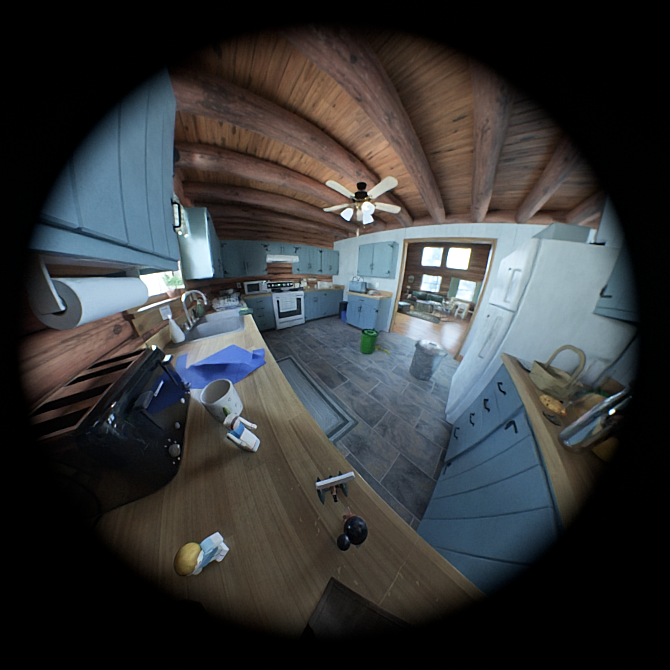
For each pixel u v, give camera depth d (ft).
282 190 4.428
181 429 0.572
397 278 8.211
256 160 2.358
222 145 1.664
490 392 1.725
